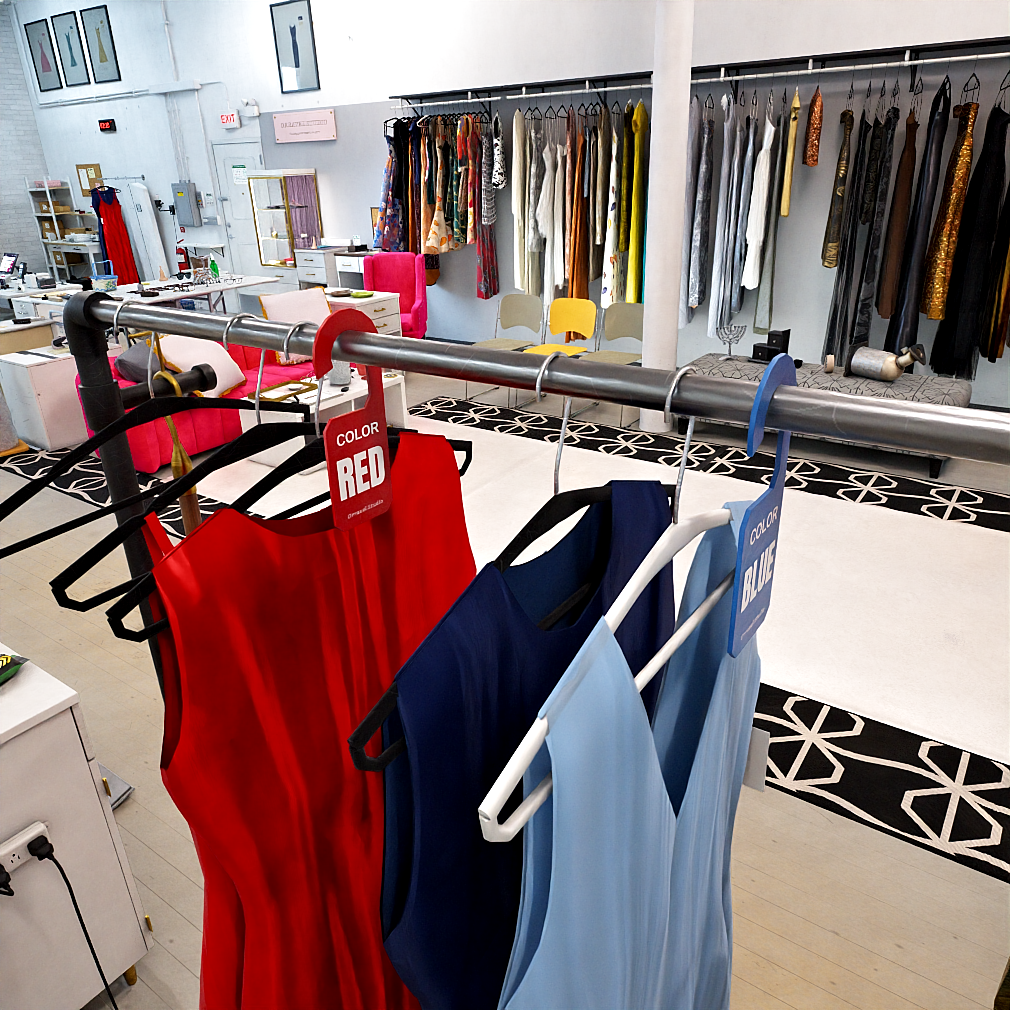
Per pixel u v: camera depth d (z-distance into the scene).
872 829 2.313
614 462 5.109
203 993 0.825
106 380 0.874
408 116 8.045
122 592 0.653
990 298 5.352
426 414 6.203
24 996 1.684
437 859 0.498
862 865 2.199
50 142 11.975
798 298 6.455
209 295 6.418
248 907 0.736
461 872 0.524
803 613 3.388
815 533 4.079
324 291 6.574
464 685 0.486
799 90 5.928
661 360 5.423
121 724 2.869
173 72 9.779
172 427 0.973
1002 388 5.838
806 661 3.072
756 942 1.997
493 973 0.597
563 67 6.924
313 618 0.707
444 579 0.859
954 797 2.408
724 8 6.029
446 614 0.477
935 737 2.650
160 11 9.605
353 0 7.943
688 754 0.680
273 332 0.658
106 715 2.920
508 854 0.586
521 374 0.523
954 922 2.029
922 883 2.139
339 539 0.720
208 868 0.795
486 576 0.501
